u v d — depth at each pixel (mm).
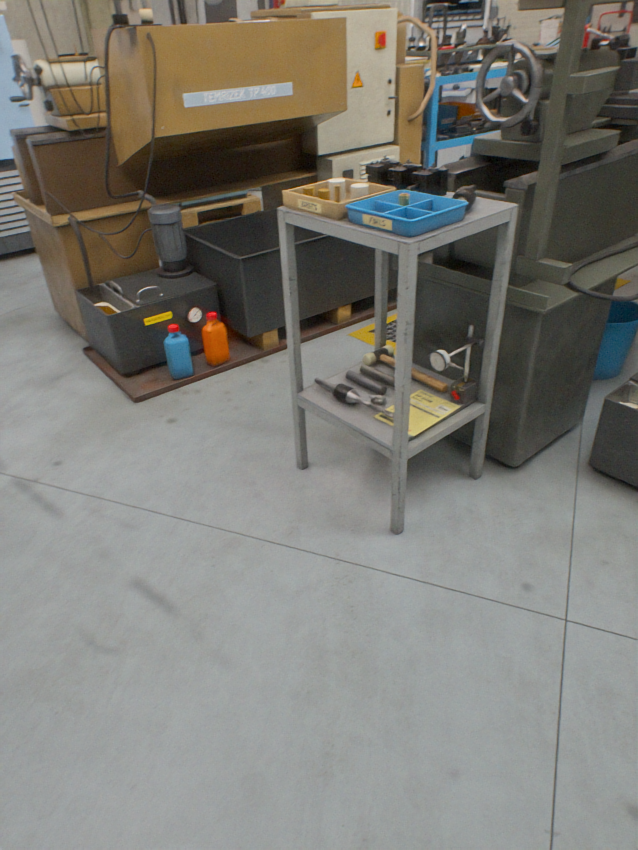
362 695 1370
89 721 1350
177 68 2289
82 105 2658
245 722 1330
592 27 11836
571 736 1280
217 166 3043
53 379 2677
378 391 1852
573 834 1134
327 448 2162
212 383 2591
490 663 1425
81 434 2303
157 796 1215
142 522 1878
